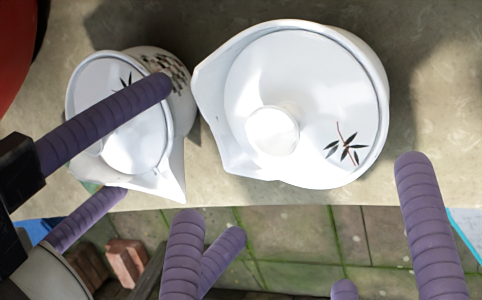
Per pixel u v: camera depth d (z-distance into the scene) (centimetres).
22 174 12.0
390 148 25.3
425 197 15.0
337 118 18.3
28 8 18.1
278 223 148.5
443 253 13.8
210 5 20.3
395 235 139.2
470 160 24.5
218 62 16.9
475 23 18.4
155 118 20.7
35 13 19.6
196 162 29.7
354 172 20.9
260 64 17.1
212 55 16.0
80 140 14.4
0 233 11.7
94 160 23.9
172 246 16.3
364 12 19.4
